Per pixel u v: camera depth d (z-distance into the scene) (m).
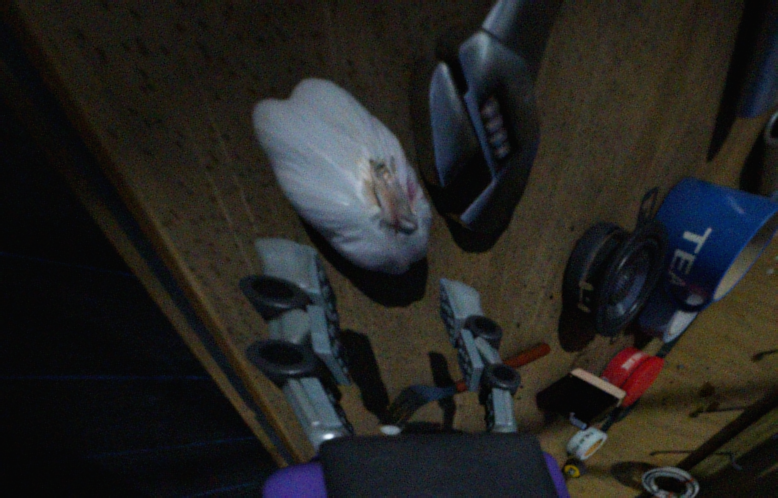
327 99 0.074
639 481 0.758
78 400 0.543
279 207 0.096
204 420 0.707
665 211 0.225
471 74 0.095
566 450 0.640
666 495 0.677
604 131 0.152
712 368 0.512
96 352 0.515
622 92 0.143
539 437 0.455
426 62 0.090
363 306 0.137
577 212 0.179
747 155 0.255
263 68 0.076
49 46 0.059
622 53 0.130
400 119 0.100
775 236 0.381
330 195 0.083
